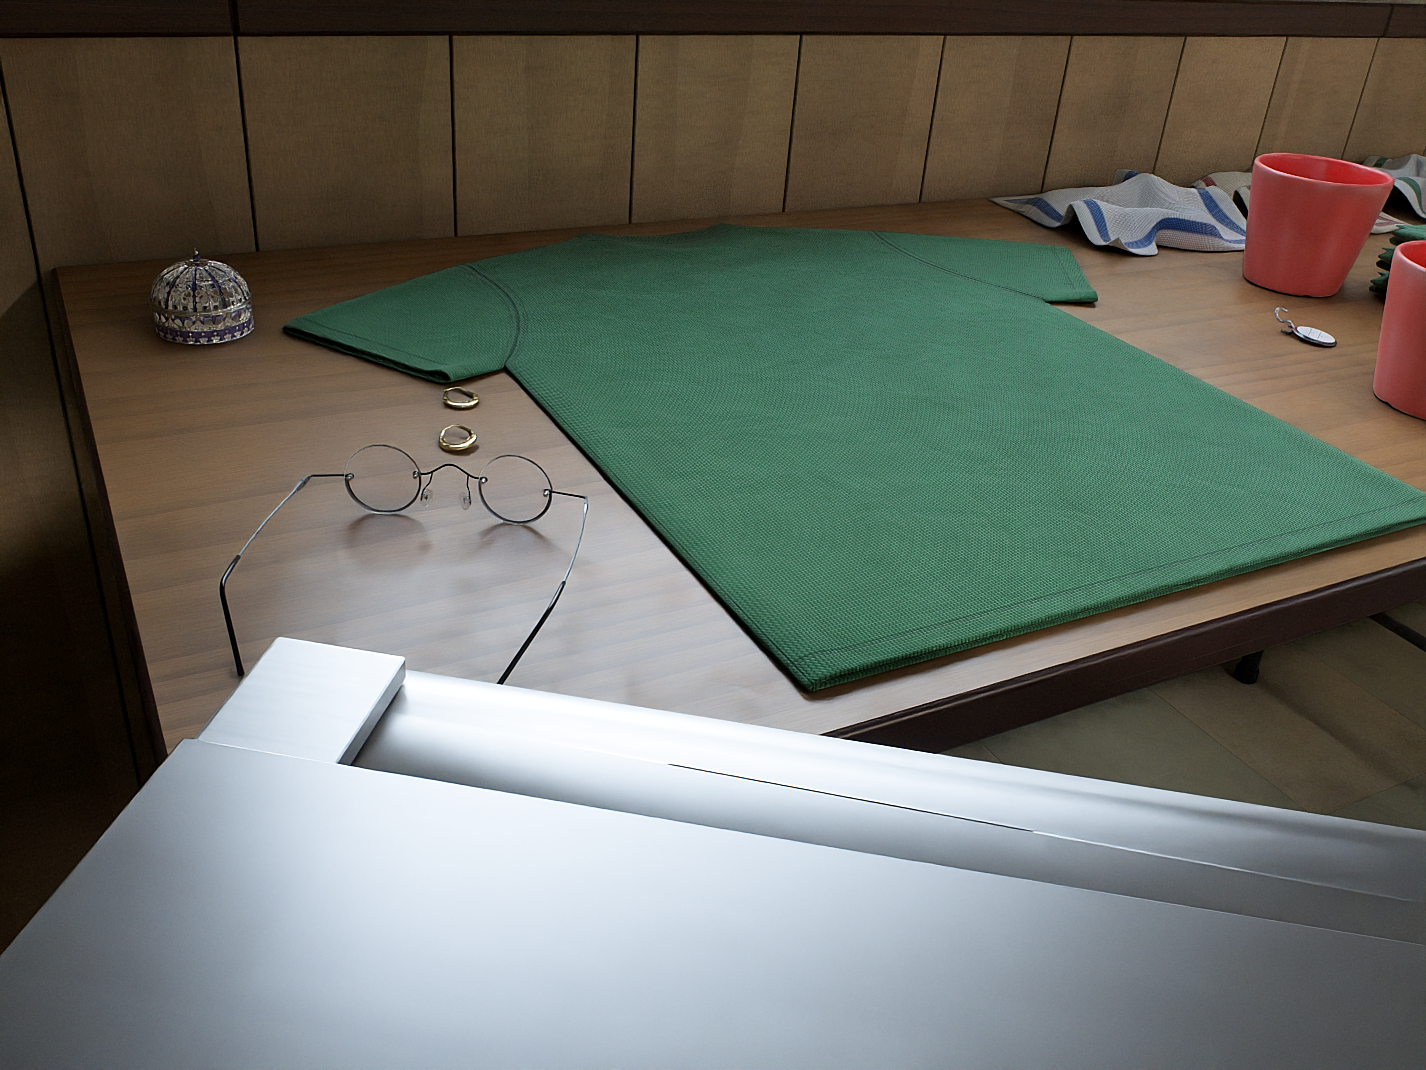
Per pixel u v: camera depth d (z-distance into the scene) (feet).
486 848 0.717
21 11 2.594
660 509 2.035
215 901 0.668
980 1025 0.636
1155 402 2.597
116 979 0.620
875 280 3.156
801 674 1.675
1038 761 5.304
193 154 2.895
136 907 0.660
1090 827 0.805
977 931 0.691
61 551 3.184
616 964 0.652
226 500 1.986
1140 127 4.243
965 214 3.834
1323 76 4.548
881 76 3.669
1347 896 0.768
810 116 3.620
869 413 2.435
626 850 0.725
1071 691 1.789
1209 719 5.654
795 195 3.722
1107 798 0.832
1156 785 5.225
